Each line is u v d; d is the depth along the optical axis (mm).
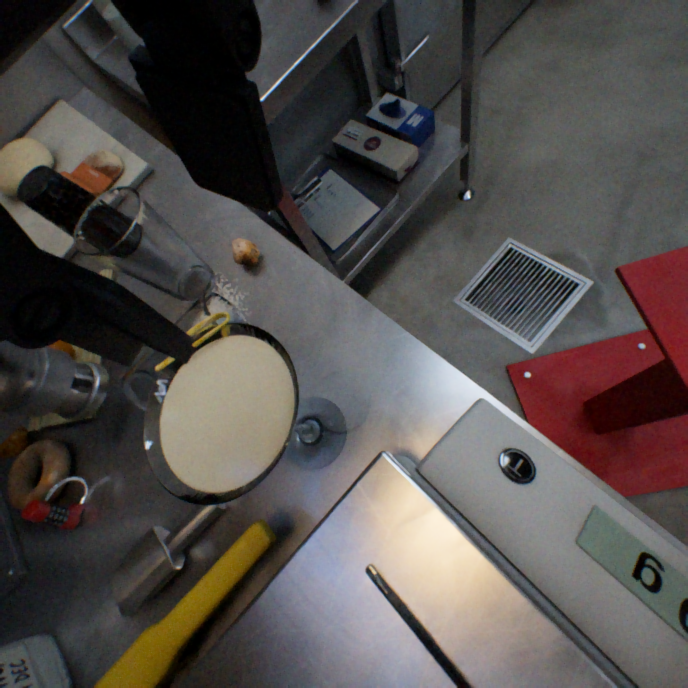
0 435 364
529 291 1367
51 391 353
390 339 397
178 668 329
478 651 211
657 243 1177
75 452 475
